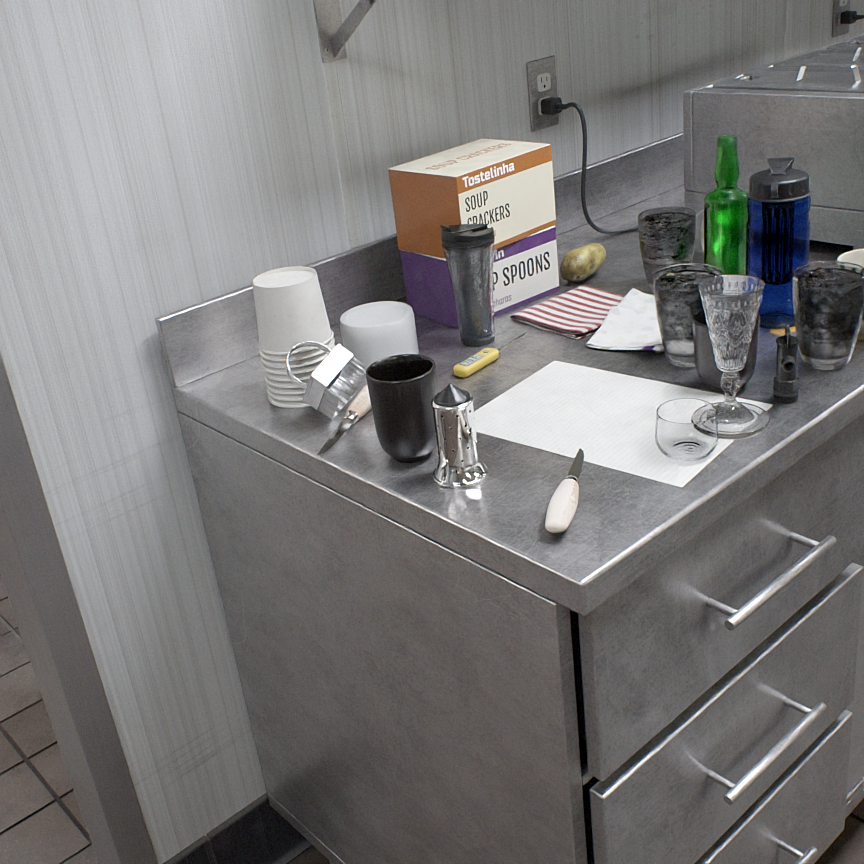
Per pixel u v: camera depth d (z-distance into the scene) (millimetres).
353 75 1540
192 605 1577
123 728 1548
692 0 2018
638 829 1114
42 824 1959
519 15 1730
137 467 1458
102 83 1297
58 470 1381
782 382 1166
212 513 1490
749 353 1189
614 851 1091
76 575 1436
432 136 1668
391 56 1578
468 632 1084
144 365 1427
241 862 1757
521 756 1092
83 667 1471
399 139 1625
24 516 1358
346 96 1541
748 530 1115
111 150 1325
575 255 1608
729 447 1101
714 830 1240
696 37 2053
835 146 1538
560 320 1479
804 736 1351
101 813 1566
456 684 1141
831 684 1368
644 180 2001
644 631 1024
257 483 1341
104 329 1376
